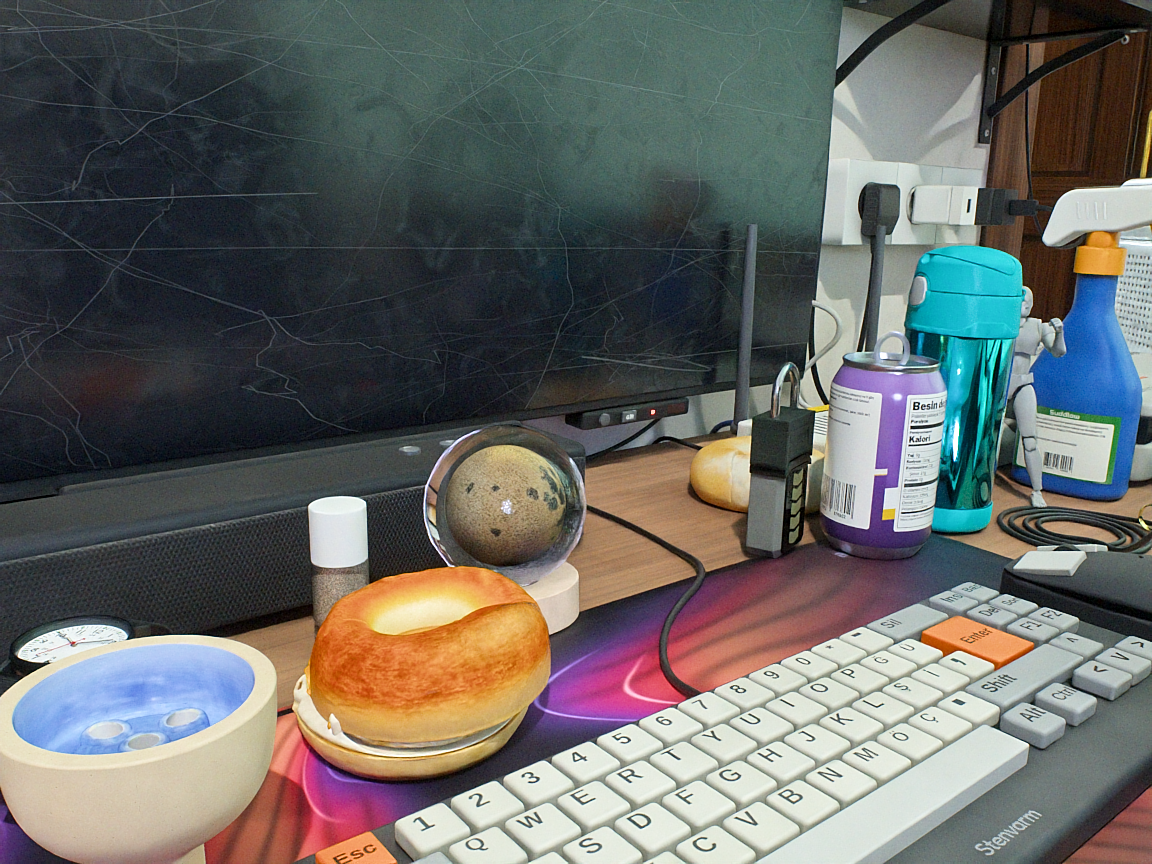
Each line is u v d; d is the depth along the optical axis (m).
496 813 0.279
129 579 0.410
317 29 0.515
